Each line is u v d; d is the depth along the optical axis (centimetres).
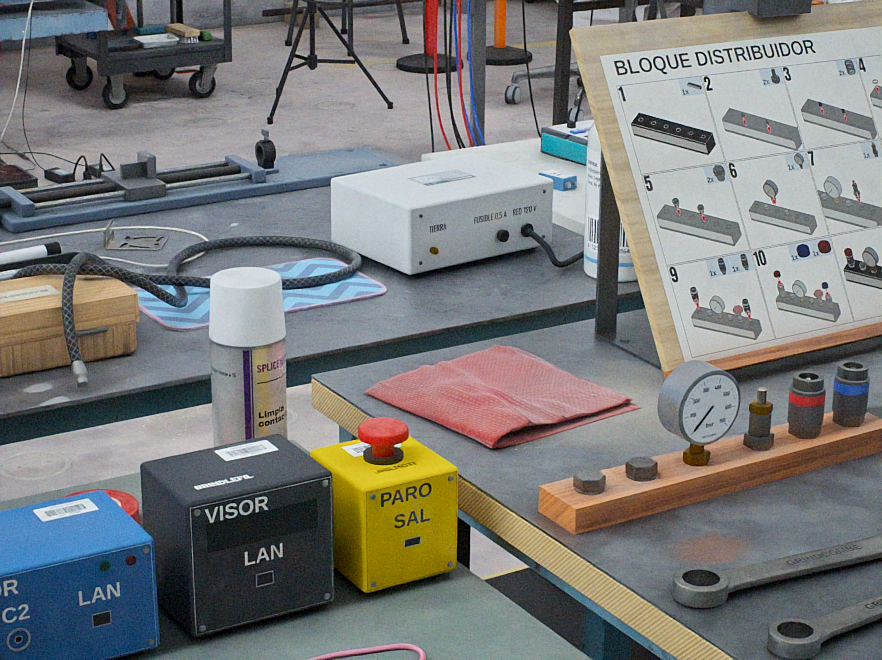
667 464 151.5
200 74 676.4
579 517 143.9
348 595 147.5
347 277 202.8
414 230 201.0
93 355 178.3
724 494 151.4
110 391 171.6
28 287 180.2
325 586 144.0
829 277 183.2
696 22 182.8
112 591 134.3
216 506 136.8
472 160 218.6
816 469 156.2
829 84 188.8
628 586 136.3
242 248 213.4
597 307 185.2
